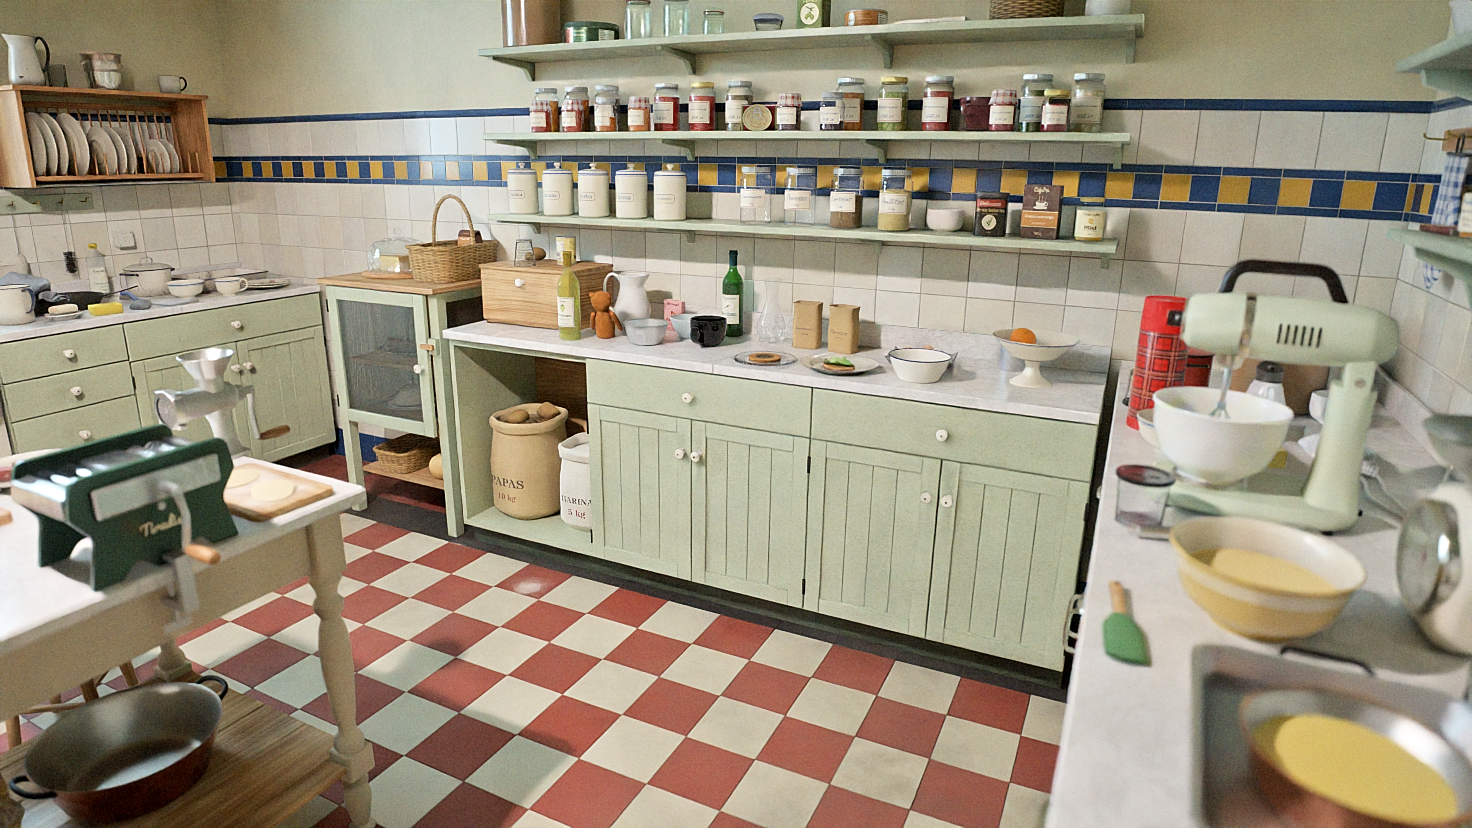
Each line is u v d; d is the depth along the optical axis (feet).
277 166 12.863
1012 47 8.015
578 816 6.266
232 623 8.765
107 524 4.053
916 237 8.001
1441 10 6.517
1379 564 3.960
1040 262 8.366
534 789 6.533
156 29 11.946
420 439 12.251
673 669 8.154
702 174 9.750
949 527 7.733
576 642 8.586
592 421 9.255
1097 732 2.762
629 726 7.307
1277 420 4.627
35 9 10.522
